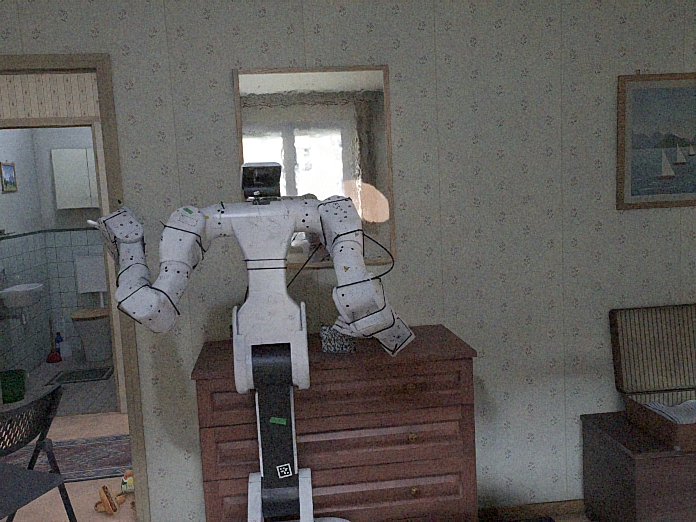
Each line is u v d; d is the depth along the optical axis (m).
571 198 2.823
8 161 5.737
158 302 1.801
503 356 2.866
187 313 2.691
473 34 2.700
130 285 1.849
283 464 2.015
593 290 2.880
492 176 2.773
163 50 2.570
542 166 2.793
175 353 2.703
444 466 2.387
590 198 2.832
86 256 6.436
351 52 2.652
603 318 2.899
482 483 2.919
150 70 2.573
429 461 2.379
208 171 2.639
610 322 2.880
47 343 6.375
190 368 2.717
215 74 2.601
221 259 2.682
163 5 2.553
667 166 2.838
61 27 2.520
